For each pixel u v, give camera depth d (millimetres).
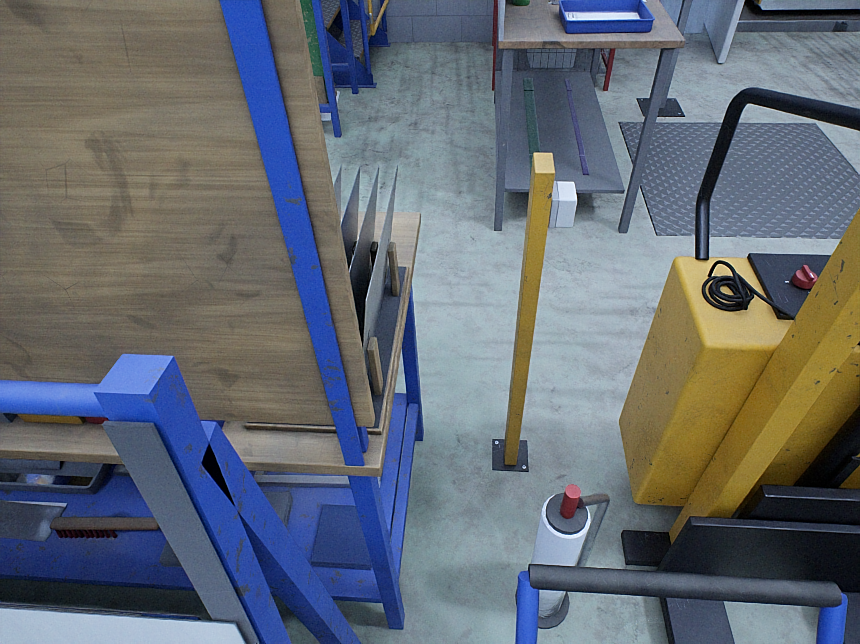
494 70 3884
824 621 599
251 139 511
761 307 1175
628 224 2738
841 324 918
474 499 1813
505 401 2083
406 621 1564
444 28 4597
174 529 482
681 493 1509
